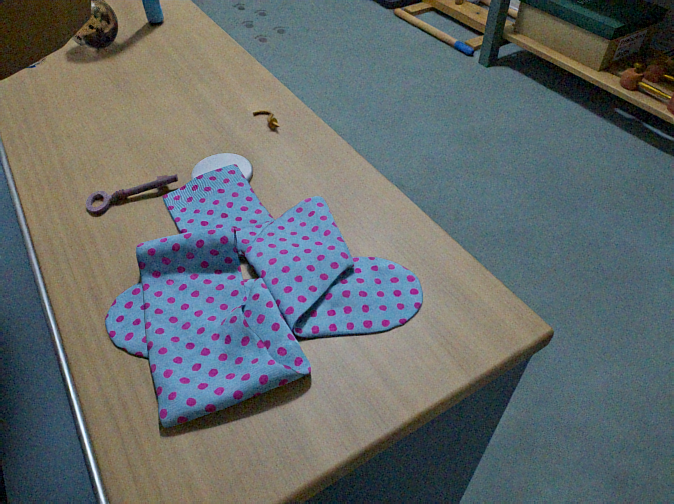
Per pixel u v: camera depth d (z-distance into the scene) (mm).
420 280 397
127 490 293
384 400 329
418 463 401
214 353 347
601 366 874
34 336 367
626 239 1080
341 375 342
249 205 455
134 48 678
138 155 515
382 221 444
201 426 319
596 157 1276
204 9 1940
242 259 415
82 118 563
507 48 1687
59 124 555
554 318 944
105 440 314
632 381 854
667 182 1206
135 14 753
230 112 567
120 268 410
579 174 1231
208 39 694
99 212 453
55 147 526
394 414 322
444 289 391
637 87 1298
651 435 791
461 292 389
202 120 557
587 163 1260
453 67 1604
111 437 315
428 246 422
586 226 1108
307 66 1622
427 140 1337
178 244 393
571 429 799
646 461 765
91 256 420
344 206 458
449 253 417
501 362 347
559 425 804
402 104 1459
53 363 351
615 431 796
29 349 359
